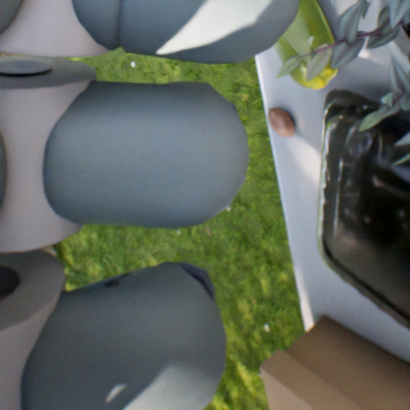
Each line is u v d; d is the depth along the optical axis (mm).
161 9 72
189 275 94
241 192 2109
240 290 2336
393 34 390
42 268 93
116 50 2604
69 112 86
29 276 91
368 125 364
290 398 634
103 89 90
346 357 658
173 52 77
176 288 88
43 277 90
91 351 80
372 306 653
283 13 75
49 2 72
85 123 85
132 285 88
